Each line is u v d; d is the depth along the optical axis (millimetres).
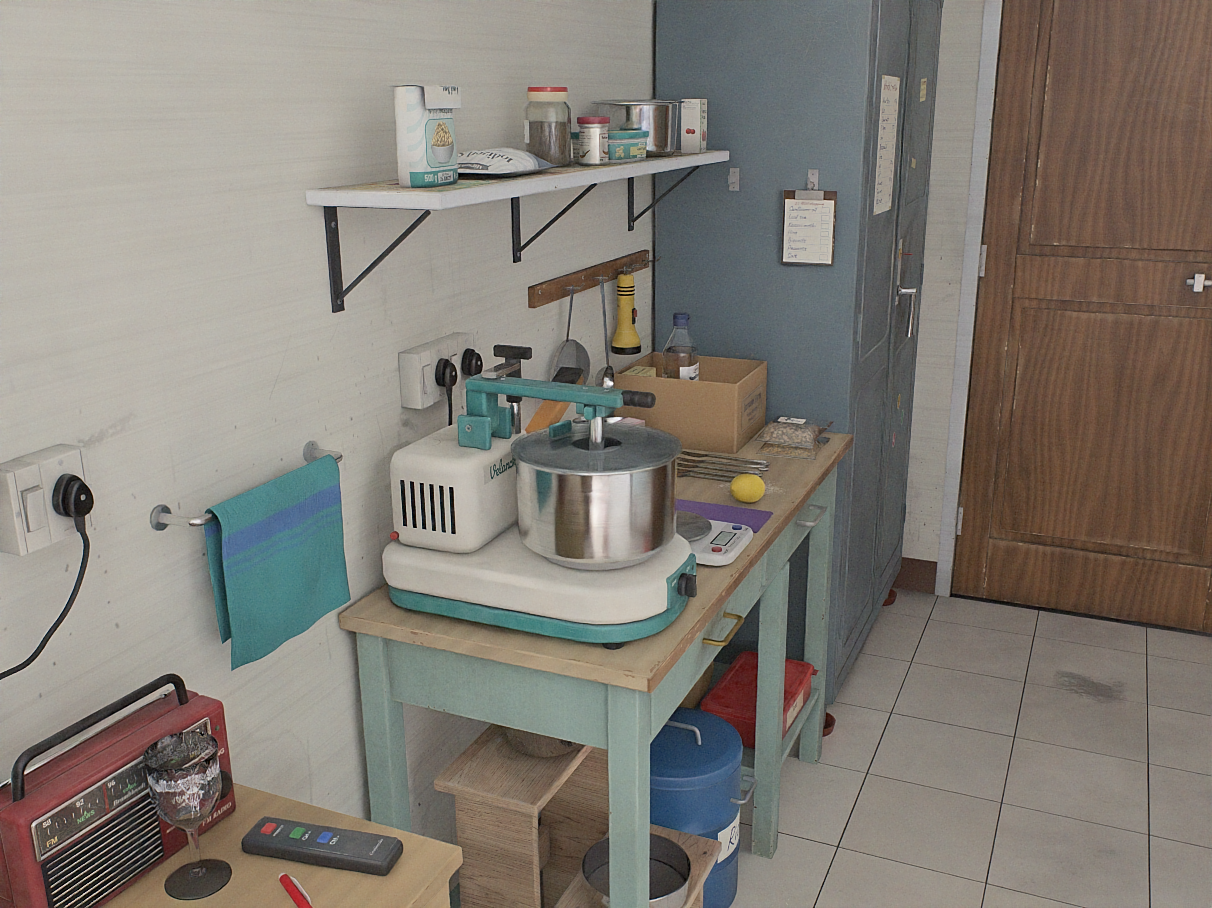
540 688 1601
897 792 2615
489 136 1936
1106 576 3427
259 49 1409
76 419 1221
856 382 2611
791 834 2471
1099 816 2522
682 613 1665
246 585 1395
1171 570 3347
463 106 1851
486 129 1924
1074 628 3404
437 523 1622
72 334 1203
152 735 1178
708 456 2375
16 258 1132
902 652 3267
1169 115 3033
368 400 1703
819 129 2424
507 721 1642
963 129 3230
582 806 2097
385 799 1767
